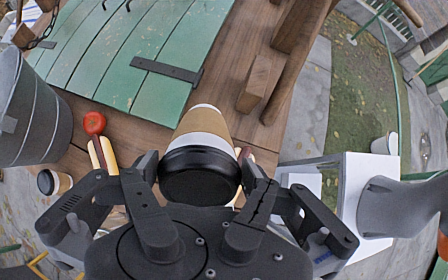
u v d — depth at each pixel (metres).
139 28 0.453
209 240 0.059
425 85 2.133
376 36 1.937
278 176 1.087
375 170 0.495
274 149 0.465
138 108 0.409
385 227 0.348
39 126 0.239
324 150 1.412
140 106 0.411
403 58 1.852
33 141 0.227
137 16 0.462
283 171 1.098
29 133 0.209
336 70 1.620
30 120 0.206
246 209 0.071
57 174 0.302
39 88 0.232
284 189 0.110
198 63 0.454
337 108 1.520
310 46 0.342
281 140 0.472
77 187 0.067
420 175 0.656
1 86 0.187
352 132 1.499
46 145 0.278
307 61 1.573
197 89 0.467
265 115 0.455
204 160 0.114
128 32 0.446
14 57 0.177
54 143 0.309
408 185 0.339
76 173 0.373
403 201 0.315
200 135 0.134
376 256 1.293
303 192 0.098
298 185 0.103
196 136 0.132
